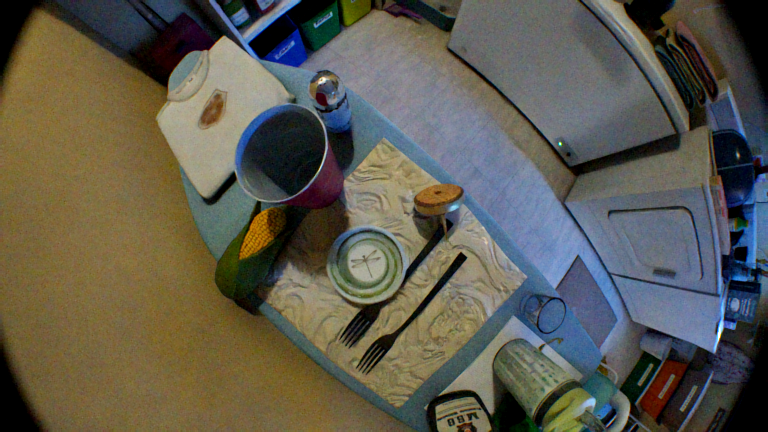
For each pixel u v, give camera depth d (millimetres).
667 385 604
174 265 236
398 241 276
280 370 252
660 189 479
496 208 1159
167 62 578
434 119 1177
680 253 463
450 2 1142
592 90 658
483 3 729
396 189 301
